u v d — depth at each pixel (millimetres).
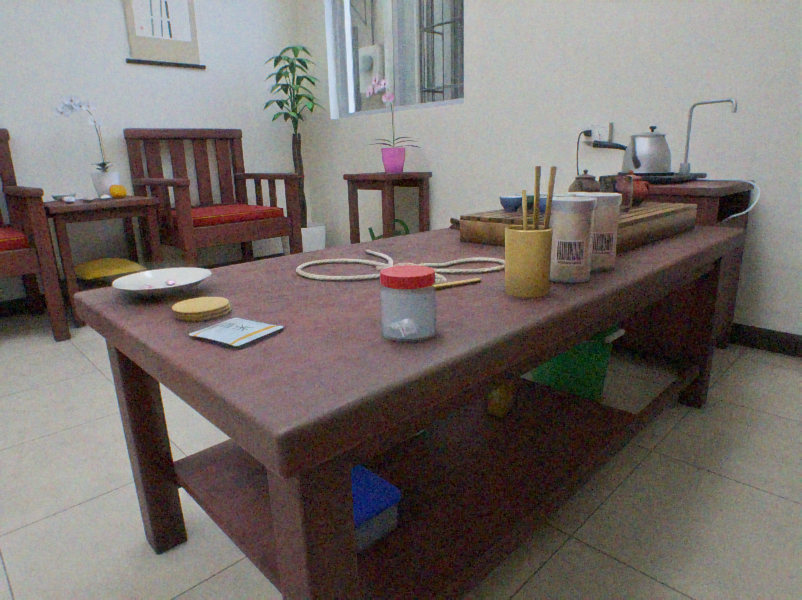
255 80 3210
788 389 1511
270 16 3201
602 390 1461
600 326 872
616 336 1362
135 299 789
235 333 588
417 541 756
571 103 2146
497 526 782
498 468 929
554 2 2103
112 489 1136
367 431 453
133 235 2756
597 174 2131
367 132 3082
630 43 1928
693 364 1398
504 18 2282
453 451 987
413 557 726
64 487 1145
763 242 1754
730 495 1055
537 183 728
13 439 1354
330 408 427
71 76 2526
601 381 1426
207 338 594
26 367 1852
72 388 1666
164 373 561
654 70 1889
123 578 886
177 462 973
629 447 1246
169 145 2858
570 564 894
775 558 882
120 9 2621
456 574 693
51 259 2044
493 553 749
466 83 2502
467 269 892
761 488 1072
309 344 575
